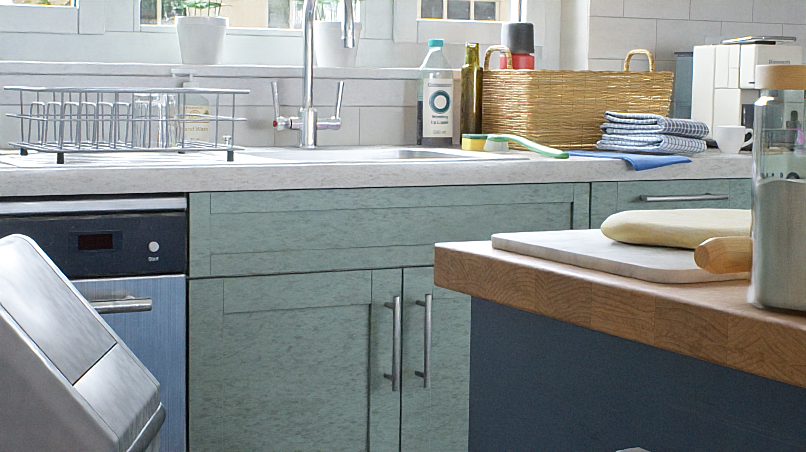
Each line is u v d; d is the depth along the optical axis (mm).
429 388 2603
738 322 946
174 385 2358
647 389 1082
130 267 2300
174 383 2358
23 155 2612
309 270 2470
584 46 3417
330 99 3102
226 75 2969
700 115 3290
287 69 3030
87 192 2257
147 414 1793
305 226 2467
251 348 2442
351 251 2504
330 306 2504
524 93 2986
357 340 2535
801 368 895
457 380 2638
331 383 2519
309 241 2473
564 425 1183
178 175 2324
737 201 2895
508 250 1254
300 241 2466
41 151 2382
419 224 2570
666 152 2894
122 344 1874
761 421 972
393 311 2510
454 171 2561
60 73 2811
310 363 2496
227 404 2432
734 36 3606
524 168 2629
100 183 2265
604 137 2952
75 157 2584
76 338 1731
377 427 2561
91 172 2257
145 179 2299
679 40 3528
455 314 2623
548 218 2697
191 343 2383
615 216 1250
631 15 3454
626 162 2734
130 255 2298
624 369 1107
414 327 2577
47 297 1749
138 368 1857
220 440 2423
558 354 1188
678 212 1306
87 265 2267
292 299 2460
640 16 3467
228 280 2403
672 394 1056
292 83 3058
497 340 1273
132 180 2289
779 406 956
